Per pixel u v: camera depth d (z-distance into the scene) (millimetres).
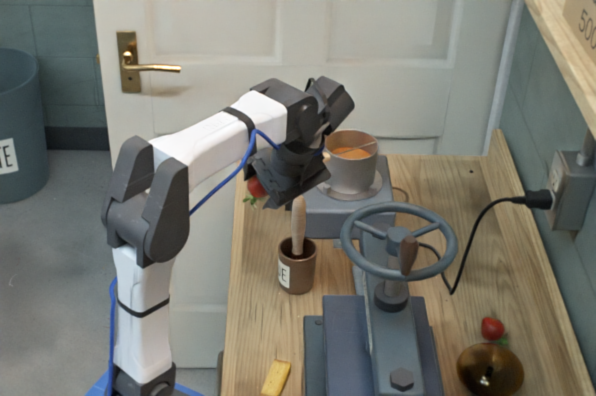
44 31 3044
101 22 1814
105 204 1027
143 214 991
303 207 1467
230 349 1421
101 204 3083
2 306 2669
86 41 3071
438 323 1482
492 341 1449
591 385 1291
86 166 3261
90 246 2903
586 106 863
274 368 1365
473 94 1948
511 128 1826
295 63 1888
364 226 1152
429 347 1273
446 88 1937
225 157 1058
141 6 1795
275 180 1273
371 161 1604
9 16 3007
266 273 1568
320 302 1514
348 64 1895
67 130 3288
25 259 2842
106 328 2611
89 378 2456
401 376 1085
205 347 2437
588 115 857
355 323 1307
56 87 3186
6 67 3077
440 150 2041
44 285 2749
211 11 1810
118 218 1016
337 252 1620
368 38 1859
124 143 1009
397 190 1777
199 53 1880
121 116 1959
